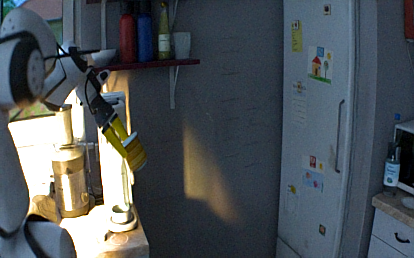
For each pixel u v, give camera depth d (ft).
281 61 6.463
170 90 5.485
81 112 4.889
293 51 5.865
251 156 6.501
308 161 5.712
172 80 5.471
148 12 4.778
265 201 6.871
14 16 1.622
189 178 5.955
